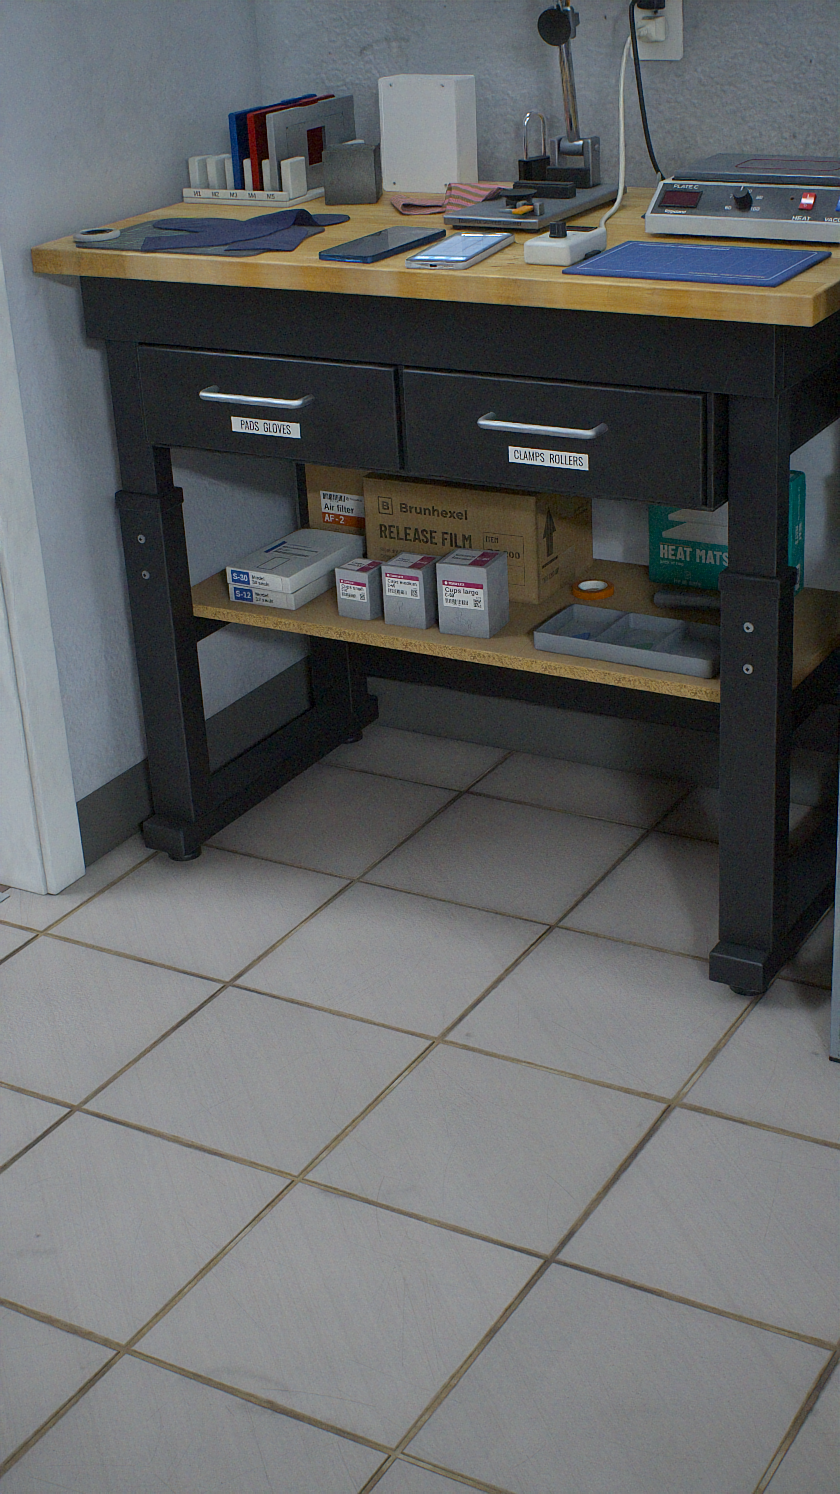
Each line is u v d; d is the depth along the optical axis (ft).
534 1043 7.932
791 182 7.611
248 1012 8.252
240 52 9.466
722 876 8.028
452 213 8.187
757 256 7.311
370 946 8.683
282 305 7.953
